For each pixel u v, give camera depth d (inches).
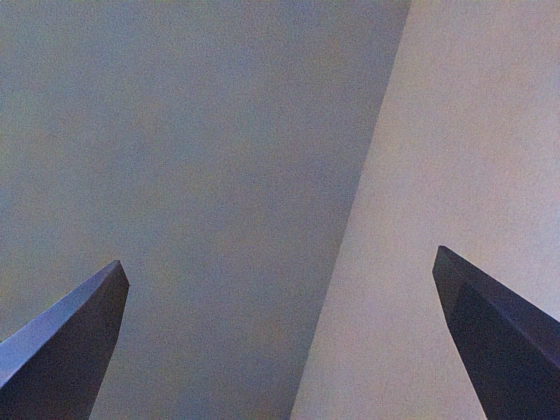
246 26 46.09
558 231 19.49
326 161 55.98
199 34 46.47
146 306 71.45
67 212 59.92
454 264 3.61
